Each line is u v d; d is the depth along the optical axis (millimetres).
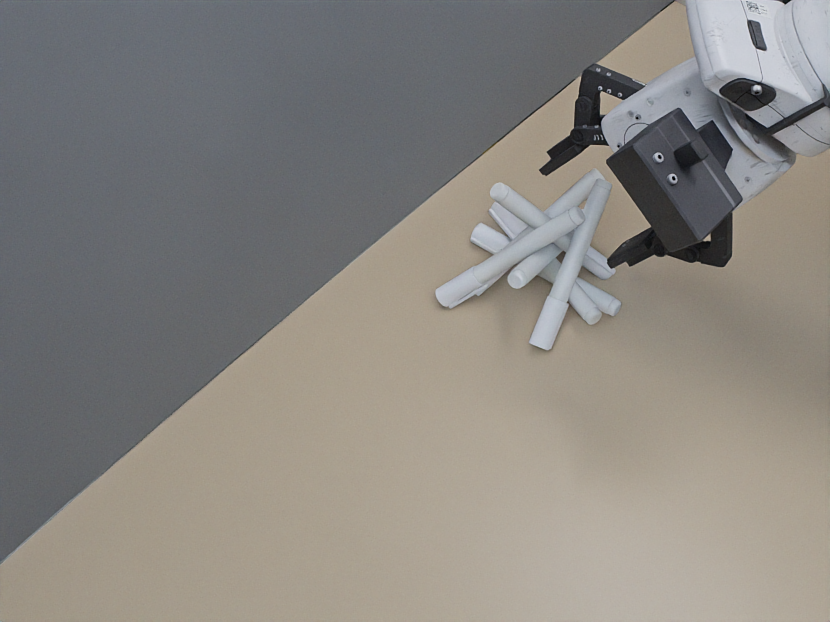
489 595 616
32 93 460
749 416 678
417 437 690
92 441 658
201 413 713
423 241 796
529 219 695
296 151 655
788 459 655
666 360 712
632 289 753
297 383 723
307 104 636
